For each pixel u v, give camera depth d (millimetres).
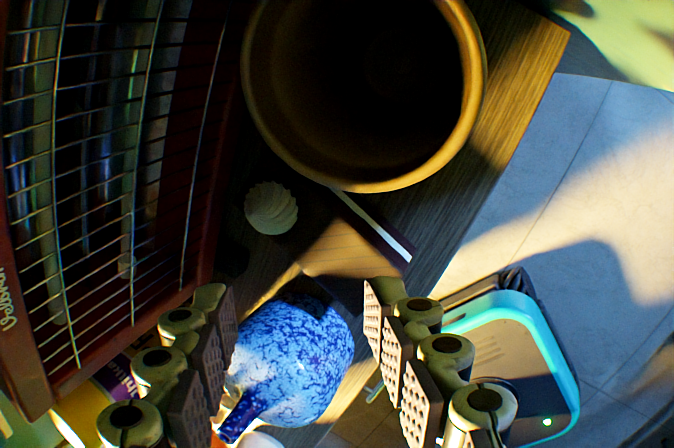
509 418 70
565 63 427
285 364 277
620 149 872
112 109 260
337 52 233
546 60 211
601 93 845
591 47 227
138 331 271
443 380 87
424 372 90
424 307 119
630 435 1121
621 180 899
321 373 287
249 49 182
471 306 1036
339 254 272
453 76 206
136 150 196
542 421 991
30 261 239
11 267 141
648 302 962
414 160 186
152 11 201
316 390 282
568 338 1120
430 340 102
